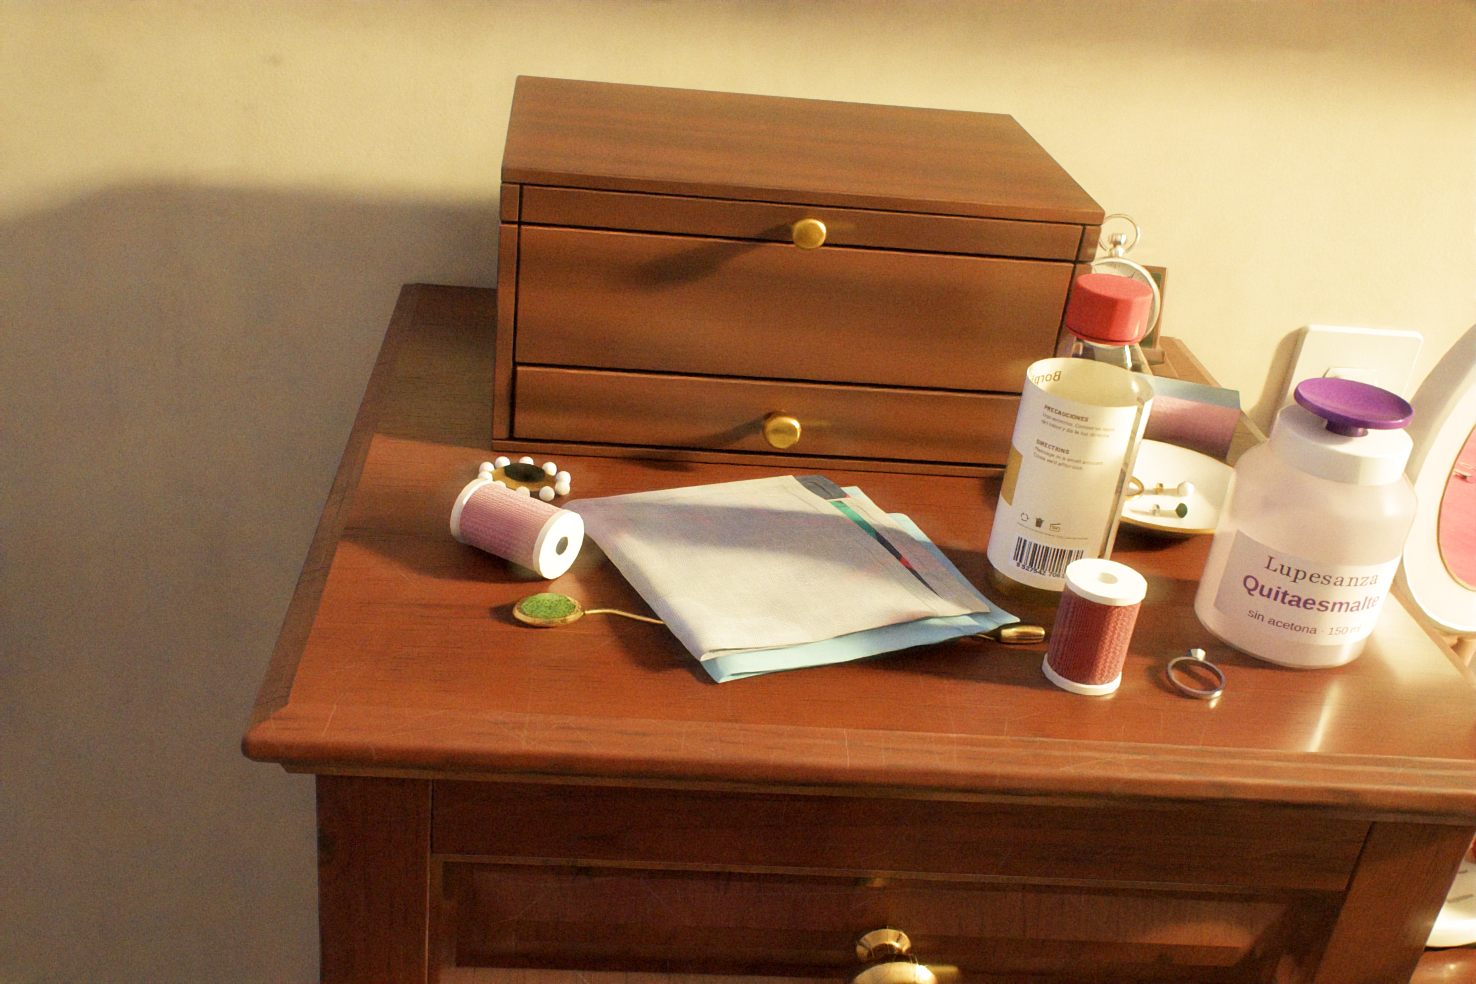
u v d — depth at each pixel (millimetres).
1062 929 565
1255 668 563
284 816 1027
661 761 492
